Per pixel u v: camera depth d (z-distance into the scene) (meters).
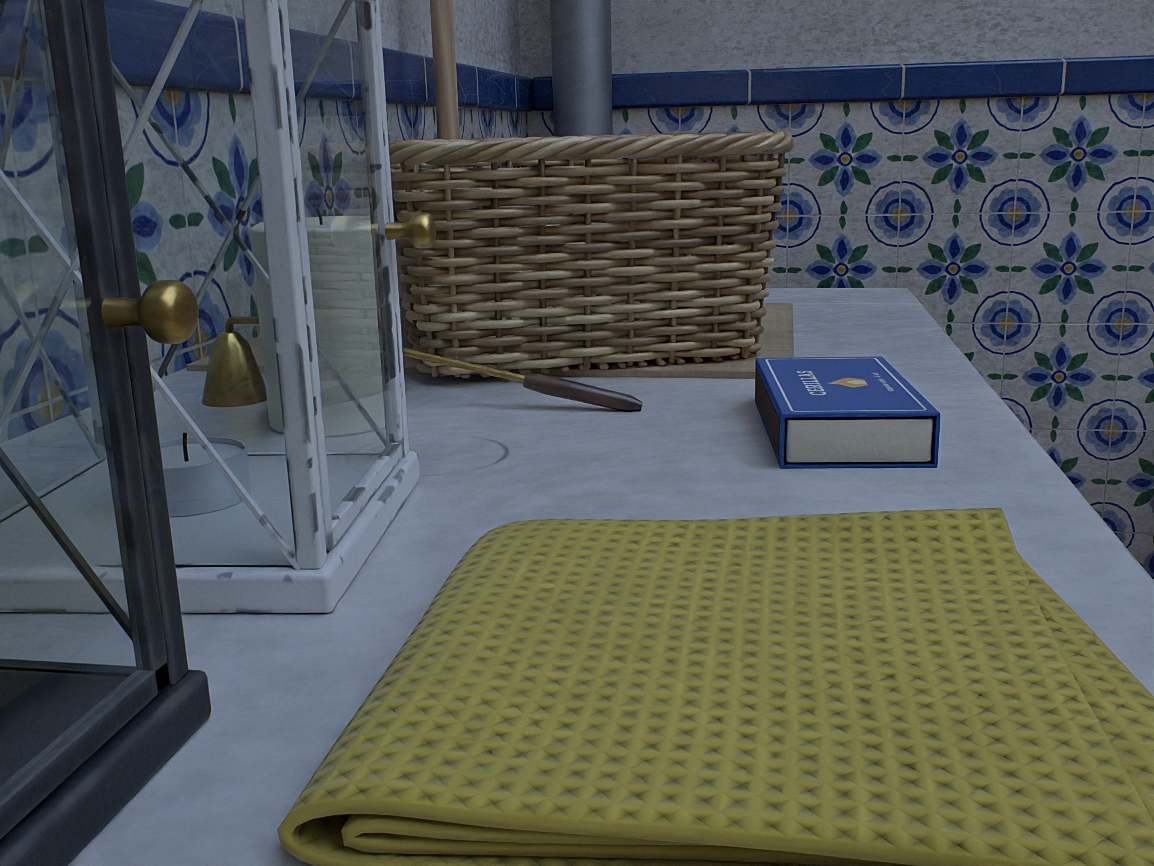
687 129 1.549
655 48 1.538
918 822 0.186
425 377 0.600
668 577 0.292
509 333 0.571
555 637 0.259
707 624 0.264
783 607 0.272
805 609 0.271
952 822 0.185
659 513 0.377
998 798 0.192
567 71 1.453
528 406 0.530
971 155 1.497
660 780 0.200
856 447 0.419
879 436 0.418
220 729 0.246
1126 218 1.485
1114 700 0.230
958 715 0.220
